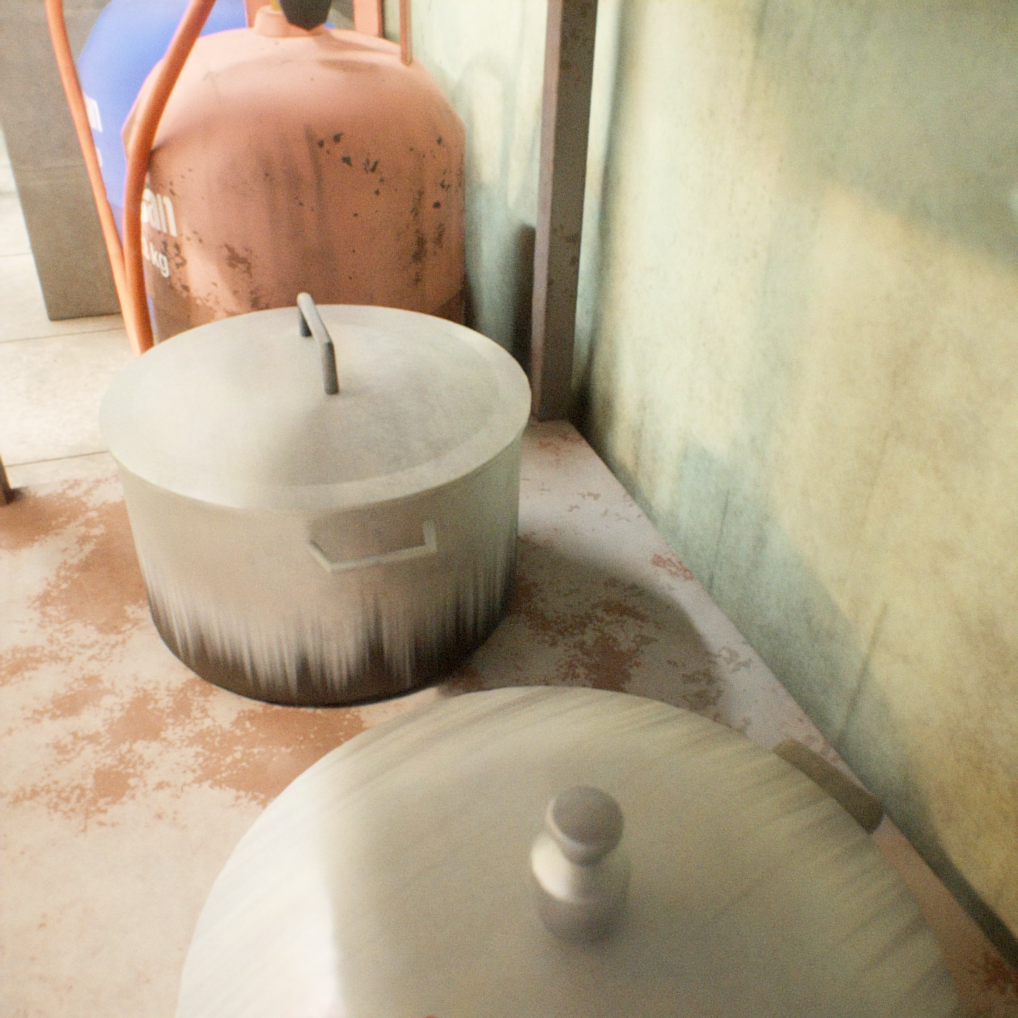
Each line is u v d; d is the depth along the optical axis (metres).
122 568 0.725
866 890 0.338
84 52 1.076
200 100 0.793
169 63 0.765
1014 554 0.476
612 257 0.828
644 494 0.849
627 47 0.743
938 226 0.485
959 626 0.519
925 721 0.557
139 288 0.882
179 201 0.814
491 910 0.313
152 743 0.593
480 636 0.651
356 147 0.798
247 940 0.317
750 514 0.694
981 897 0.539
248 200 0.794
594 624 0.690
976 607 0.505
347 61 0.820
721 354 0.693
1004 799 0.510
